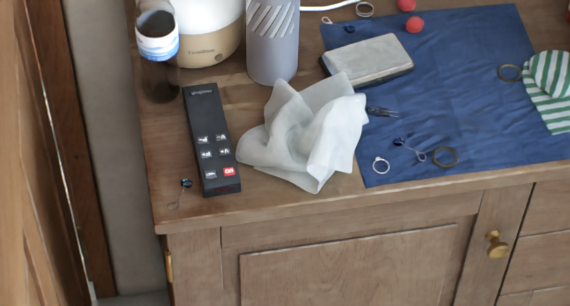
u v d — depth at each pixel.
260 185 1.314
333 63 1.408
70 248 1.805
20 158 1.258
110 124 1.764
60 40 1.600
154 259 2.084
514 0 1.518
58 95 1.689
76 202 1.905
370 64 1.408
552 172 1.345
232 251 1.385
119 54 1.645
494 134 1.368
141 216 1.971
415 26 1.449
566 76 1.403
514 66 1.436
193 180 1.317
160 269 2.114
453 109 1.390
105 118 1.750
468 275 1.527
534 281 1.576
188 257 1.365
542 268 1.551
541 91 1.410
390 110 1.387
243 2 1.370
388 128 1.369
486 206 1.399
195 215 1.286
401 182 1.321
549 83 1.407
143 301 2.157
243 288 1.450
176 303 1.444
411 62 1.413
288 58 1.379
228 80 1.416
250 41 1.365
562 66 1.415
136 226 1.991
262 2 1.297
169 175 1.320
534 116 1.387
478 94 1.407
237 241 1.357
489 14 1.498
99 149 1.807
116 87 1.700
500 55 1.451
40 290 1.275
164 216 1.284
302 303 1.508
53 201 1.605
